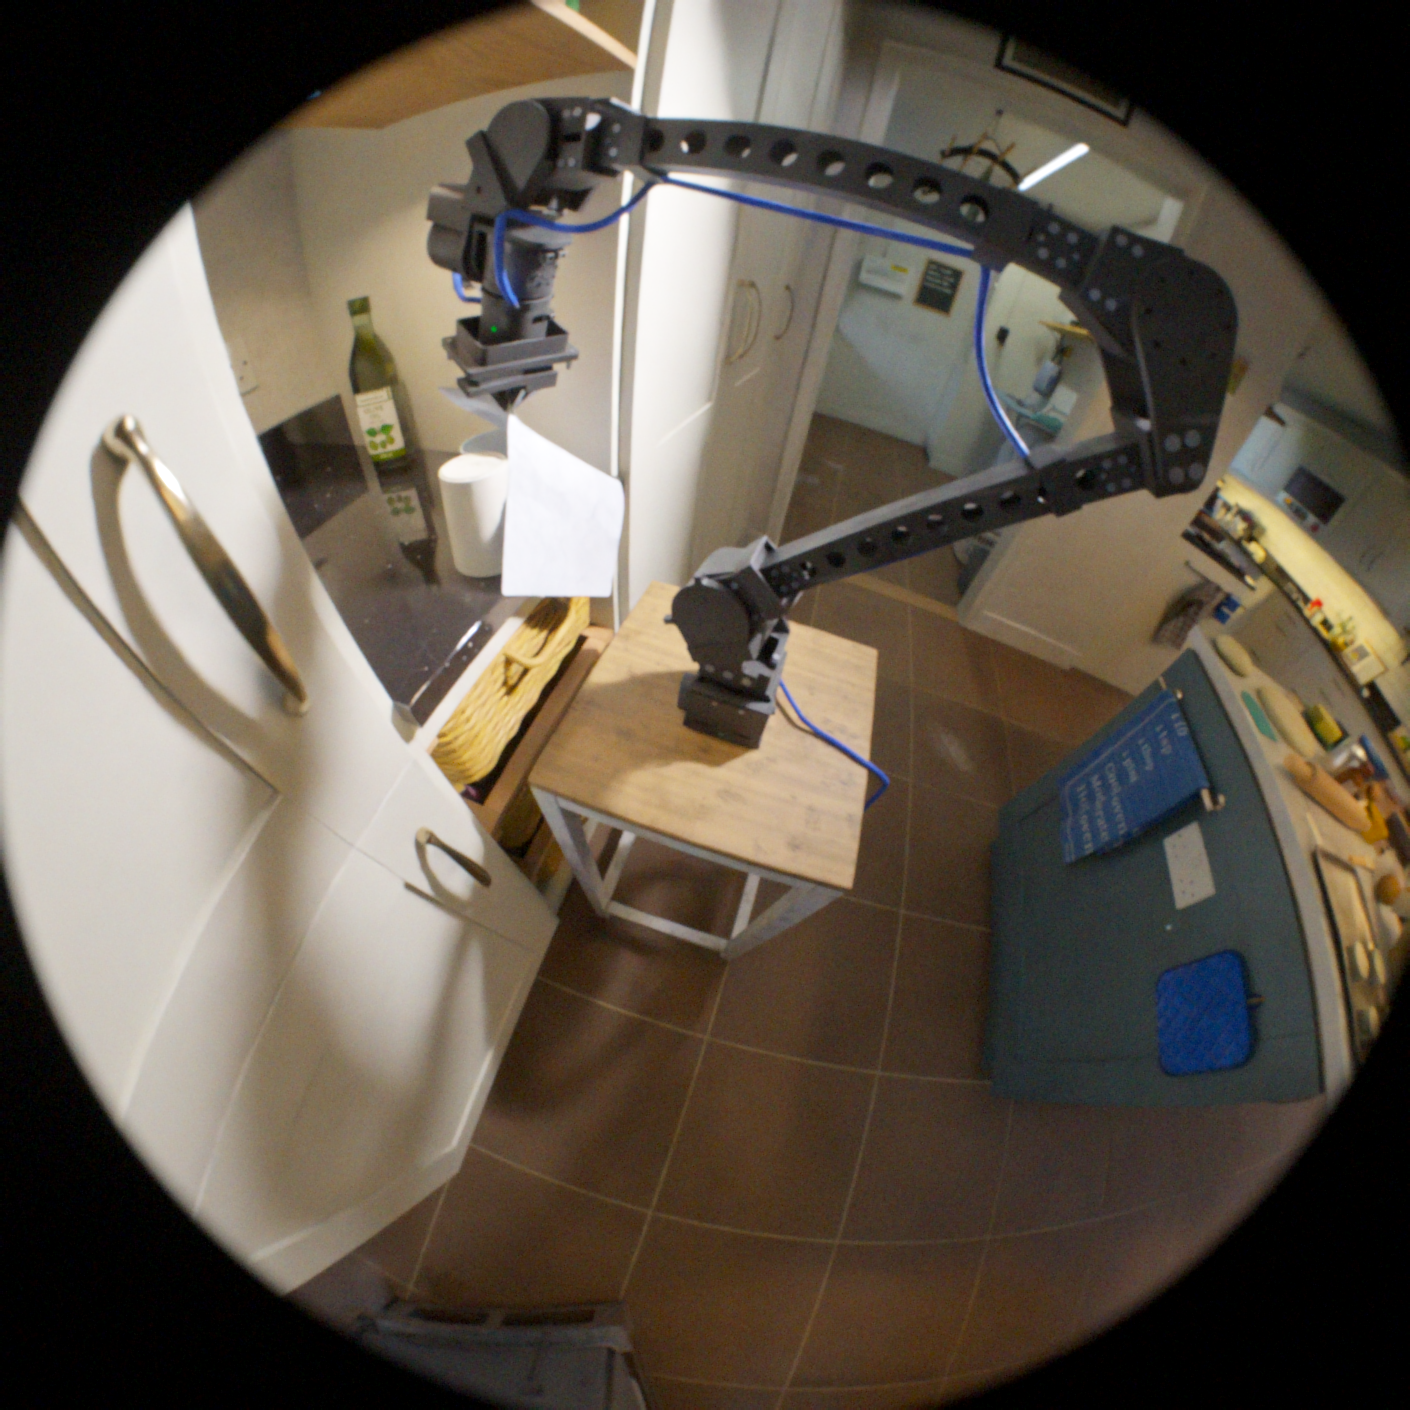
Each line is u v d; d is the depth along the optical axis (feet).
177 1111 0.298
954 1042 3.048
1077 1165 2.228
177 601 0.360
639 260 1.133
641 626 1.925
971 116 2.958
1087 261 0.403
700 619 1.292
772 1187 2.270
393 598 1.196
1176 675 2.231
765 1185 2.277
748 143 0.487
